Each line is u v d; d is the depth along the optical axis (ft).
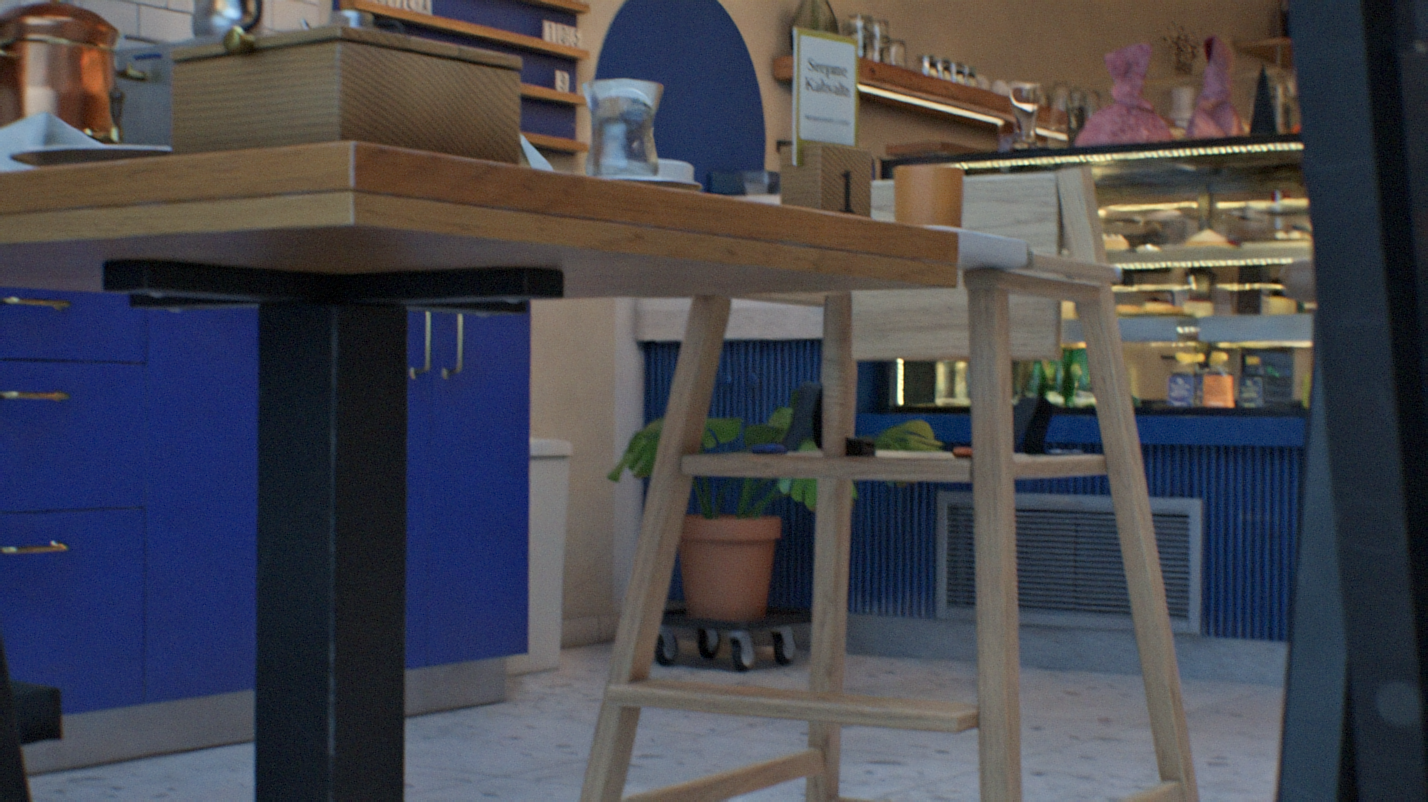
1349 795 2.193
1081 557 17.302
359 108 4.039
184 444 12.629
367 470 5.363
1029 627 17.651
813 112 5.665
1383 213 1.814
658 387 19.601
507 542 14.986
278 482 5.370
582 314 18.986
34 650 11.771
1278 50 30.856
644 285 5.718
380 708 5.404
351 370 5.316
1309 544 2.254
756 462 7.159
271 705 5.378
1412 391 1.880
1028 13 25.903
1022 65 25.781
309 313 5.316
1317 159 1.820
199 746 12.992
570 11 18.660
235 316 12.945
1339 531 1.900
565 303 18.794
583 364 19.001
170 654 12.549
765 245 4.994
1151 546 7.808
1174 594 16.857
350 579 5.317
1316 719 2.211
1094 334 7.715
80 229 4.305
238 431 12.970
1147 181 19.413
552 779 12.054
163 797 11.376
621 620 7.283
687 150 20.247
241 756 12.746
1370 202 1.806
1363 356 1.846
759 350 19.026
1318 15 1.787
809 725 8.552
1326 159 1.816
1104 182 19.633
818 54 5.677
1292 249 17.211
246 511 13.025
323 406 5.288
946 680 16.672
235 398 12.949
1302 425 16.211
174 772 12.161
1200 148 16.988
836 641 8.472
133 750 12.584
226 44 4.113
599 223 4.492
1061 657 17.494
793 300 7.815
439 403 14.415
